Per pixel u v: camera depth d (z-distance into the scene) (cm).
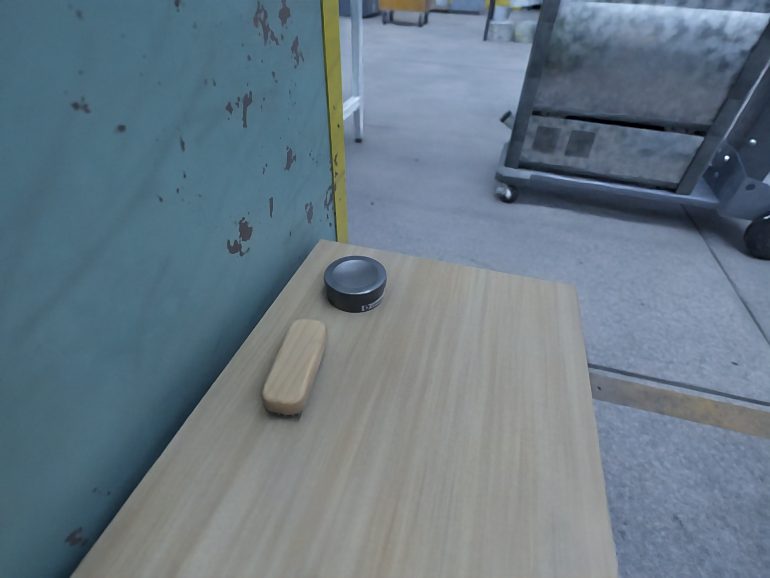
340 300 42.7
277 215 45.1
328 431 32.6
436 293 46.4
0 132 18.2
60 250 22.0
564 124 135.0
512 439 32.6
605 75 123.0
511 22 447.2
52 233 21.4
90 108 22.0
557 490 29.6
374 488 29.3
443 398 35.4
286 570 25.2
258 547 26.2
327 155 55.8
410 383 36.5
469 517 28.0
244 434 32.2
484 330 42.0
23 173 19.4
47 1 19.0
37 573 24.5
